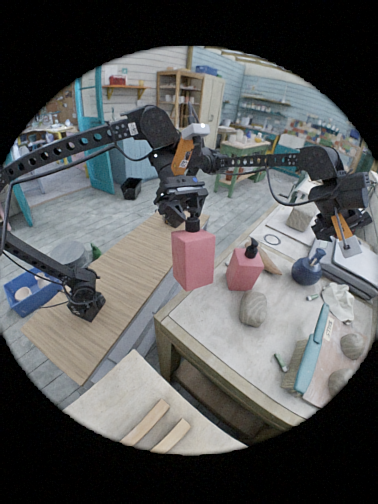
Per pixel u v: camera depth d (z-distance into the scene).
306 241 0.826
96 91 1.762
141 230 1.058
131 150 2.550
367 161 3.159
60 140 0.293
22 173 0.297
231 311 0.535
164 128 0.326
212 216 2.465
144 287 0.765
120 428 0.270
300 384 0.342
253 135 2.962
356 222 0.375
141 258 0.890
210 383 0.838
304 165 0.374
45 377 0.915
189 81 3.041
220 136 4.883
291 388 0.373
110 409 0.293
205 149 0.704
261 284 0.623
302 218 0.840
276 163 0.446
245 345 0.461
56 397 0.843
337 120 3.433
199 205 0.400
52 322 0.603
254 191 3.274
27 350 1.007
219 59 3.296
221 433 0.280
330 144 3.509
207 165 0.641
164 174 0.376
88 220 2.140
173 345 0.561
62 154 0.307
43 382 0.887
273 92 4.013
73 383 0.932
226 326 0.498
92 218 2.178
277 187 3.582
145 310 1.091
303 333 0.495
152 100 2.830
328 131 3.717
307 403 0.354
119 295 0.724
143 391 0.326
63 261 1.303
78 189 2.728
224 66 3.530
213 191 3.082
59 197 2.508
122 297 0.719
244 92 4.443
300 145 3.886
